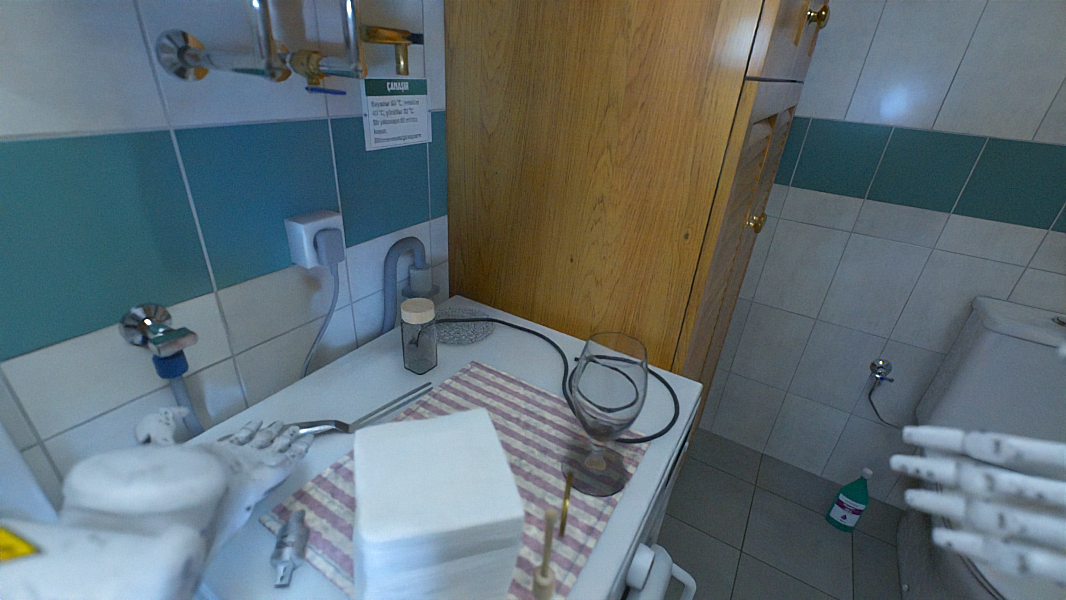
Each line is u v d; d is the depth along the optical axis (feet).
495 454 1.317
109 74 1.482
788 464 5.781
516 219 2.827
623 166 2.365
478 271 3.145
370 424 2.020
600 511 1.692
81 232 1.533
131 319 1.709
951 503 0.919
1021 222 3.911
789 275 4.997
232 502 1.079
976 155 3.904
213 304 1.970
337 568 1.441
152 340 1.636
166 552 0.697
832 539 4.875
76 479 0.814
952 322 4.408
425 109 2.660
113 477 0.820
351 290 2.594
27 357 1.512
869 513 5.204
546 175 2.612
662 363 2.666
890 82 4.018
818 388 5.272
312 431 1.896
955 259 4.226
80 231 1.531
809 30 3.436
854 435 5.255
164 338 1.651
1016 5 3.496
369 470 1.198
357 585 1.334
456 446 1.319
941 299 4.387
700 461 5.724
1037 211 3.837
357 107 2.287
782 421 5.634
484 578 1.247
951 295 4.337
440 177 2.942
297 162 2.102
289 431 1.704
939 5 3.702
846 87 4.182
